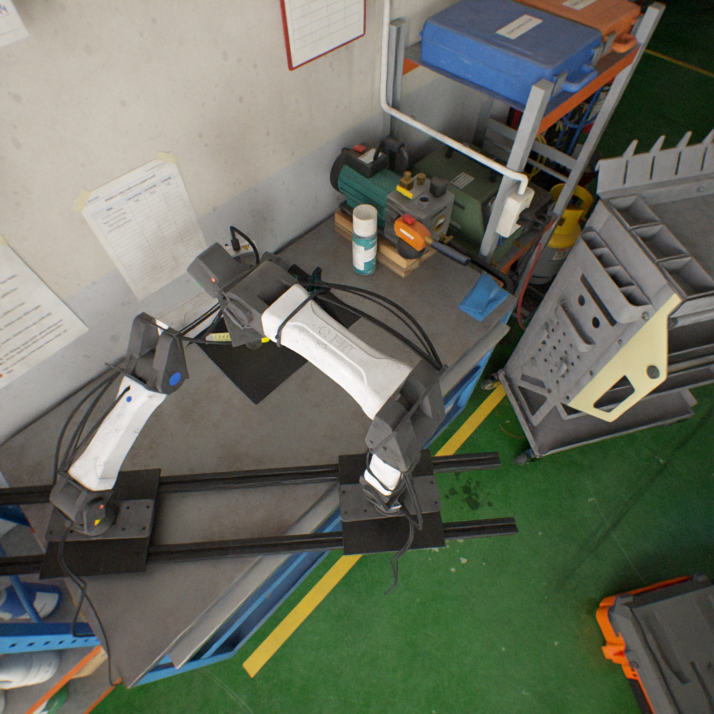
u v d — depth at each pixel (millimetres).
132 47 722
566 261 1320
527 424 1761
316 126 1124
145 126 815
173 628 799
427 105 1412
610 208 1129
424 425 537
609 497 1741
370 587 1582
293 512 905
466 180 1368
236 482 907
